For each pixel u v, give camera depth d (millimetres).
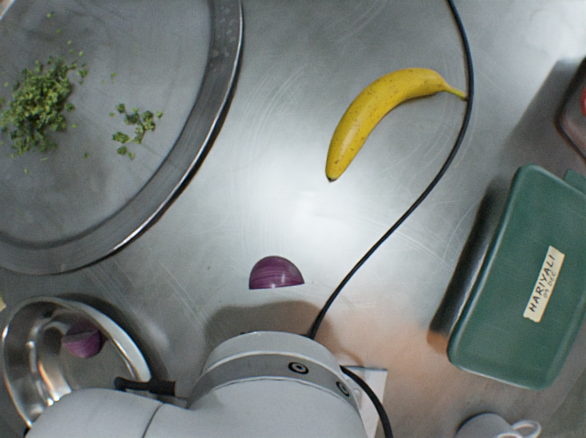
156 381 173
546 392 389
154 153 409
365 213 404
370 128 384
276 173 407
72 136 411
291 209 405
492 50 413
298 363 146
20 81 418
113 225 385
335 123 410
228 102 412
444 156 407
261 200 406
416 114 409
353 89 411
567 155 405
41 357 387
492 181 405
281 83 413
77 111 413
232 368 142
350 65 413
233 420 105
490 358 312
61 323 393
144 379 342
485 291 313
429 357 395
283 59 414
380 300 399
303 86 412
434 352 395
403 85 378
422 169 406
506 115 408
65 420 79
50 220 406
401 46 414
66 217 406
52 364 392
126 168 408
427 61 413
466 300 322
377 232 403
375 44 414
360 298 400
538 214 318
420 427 390
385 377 385
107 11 421
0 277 405
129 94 413
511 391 390
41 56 419
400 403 392
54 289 404
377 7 417
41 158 411
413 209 398
